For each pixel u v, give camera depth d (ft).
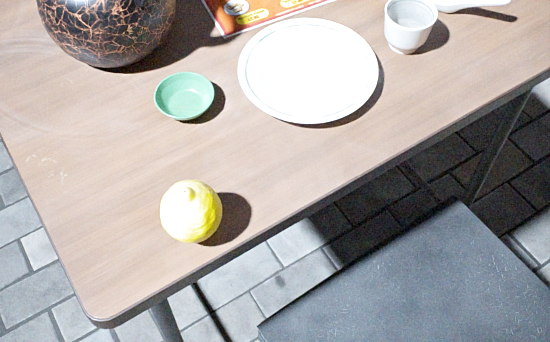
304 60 2.648
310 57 2.658
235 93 2.567
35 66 2.672
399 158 2.405
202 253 2.154
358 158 2.370
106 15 2.350
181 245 2.173
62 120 2.501
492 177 5.216
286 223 2.253
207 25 2.799
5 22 2.829
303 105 2.507
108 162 2.380
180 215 1.975
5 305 4.660
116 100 2.557
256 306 4.614
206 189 2.029
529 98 5.696
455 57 2.659
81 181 2.333
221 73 2.632
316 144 2.411
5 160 5.407
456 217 3.253
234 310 4.595
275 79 2.590
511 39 2.712
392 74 2.611
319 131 2.447
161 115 2.507
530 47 2.683
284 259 4.822
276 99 2.513
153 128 2.470
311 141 2.420
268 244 4.908
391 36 2.590
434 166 5.290
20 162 2.388
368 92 2.475
